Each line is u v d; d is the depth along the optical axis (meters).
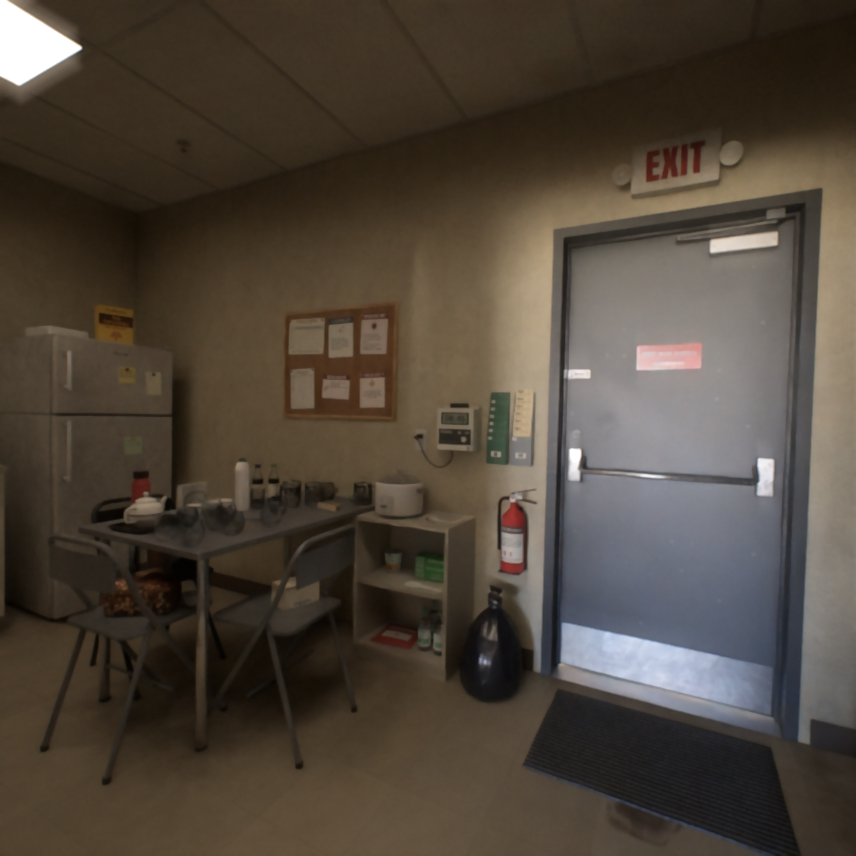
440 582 2.384
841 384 1.788
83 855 1.317
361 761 1.699
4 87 2.276
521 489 2.351
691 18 1.796
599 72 2.088
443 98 2.278
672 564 2.157
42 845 1.344
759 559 2.008
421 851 1.353
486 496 2.435
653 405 2.185
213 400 3.352
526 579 2.345
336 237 2.847
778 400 1.972
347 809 1.491
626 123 2.114
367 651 2.416
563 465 2.343
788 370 1.955
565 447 2.367
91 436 2.819
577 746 1.798
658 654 2.187
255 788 1.566
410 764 1.690
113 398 2.922
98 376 2.842
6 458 2.915
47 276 3.207
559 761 1.716
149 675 2.098
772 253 1.975
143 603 1.646
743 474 2.030
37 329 2.850
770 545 1.990
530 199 2.313
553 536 2.273
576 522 2.347
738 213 1.934
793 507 1.851
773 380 1.978
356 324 2.776
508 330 2.371
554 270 2.256
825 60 1.797
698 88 1.987
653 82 2.063
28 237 3.107
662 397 2.167
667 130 2.041
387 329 2.679
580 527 2.339
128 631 1.670
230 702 2.026
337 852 1.344
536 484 2.317
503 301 2.381
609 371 2.269
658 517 2.181
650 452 2.193
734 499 2.046
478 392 2.448
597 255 2.287
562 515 2.359
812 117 1.817
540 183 2.290
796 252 1.914
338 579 2.871
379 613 2.604
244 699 2.049
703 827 1.447
